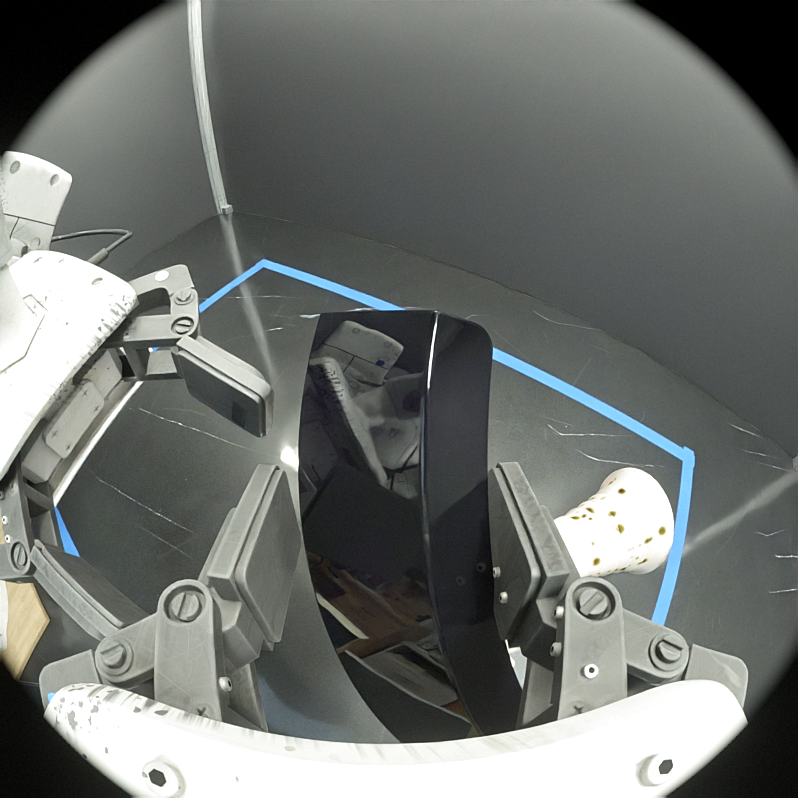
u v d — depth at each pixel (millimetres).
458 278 694
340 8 336
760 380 427
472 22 299
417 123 509
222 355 118
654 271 470
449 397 83
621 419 491
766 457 440
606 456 451
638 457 450
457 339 85
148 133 568
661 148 314
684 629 288
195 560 352
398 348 87
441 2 281
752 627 255
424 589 76
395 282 677
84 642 250
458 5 277
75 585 58
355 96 508
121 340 100
